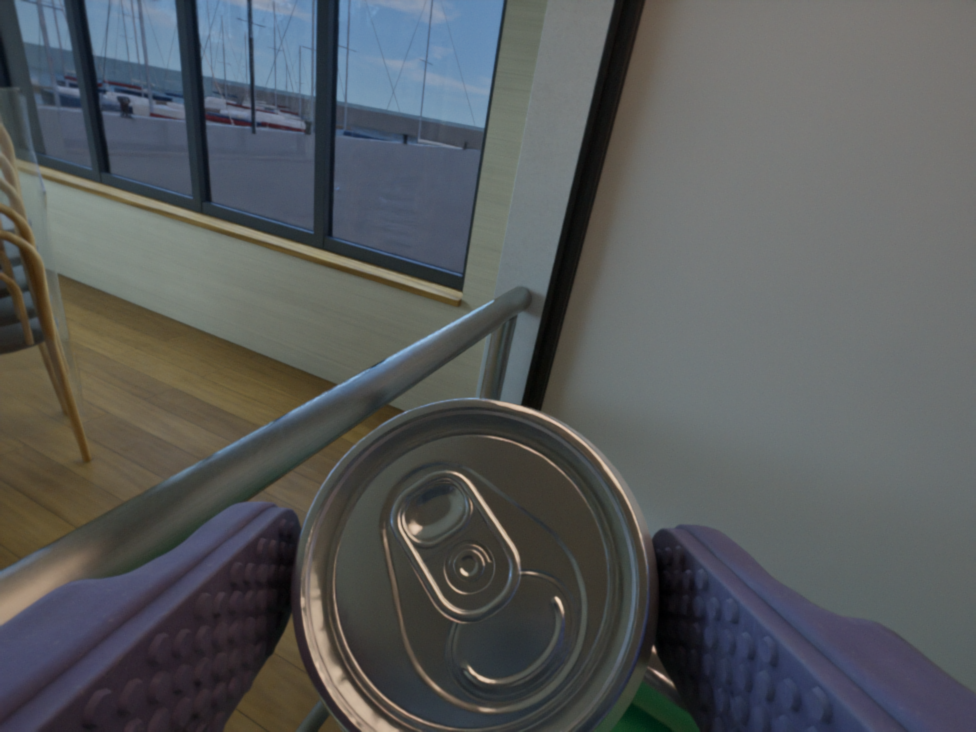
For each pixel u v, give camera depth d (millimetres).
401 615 78
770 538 498
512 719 72
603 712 68
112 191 2717
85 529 267
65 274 3138
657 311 468
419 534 83
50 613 52
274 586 84
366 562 82
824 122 371
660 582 90
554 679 74
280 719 1115
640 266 461
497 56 1754
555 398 545
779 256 412
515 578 78
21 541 1408
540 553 81
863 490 447
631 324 483
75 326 2578
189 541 72
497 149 1767
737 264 427
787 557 497
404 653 76
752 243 417
